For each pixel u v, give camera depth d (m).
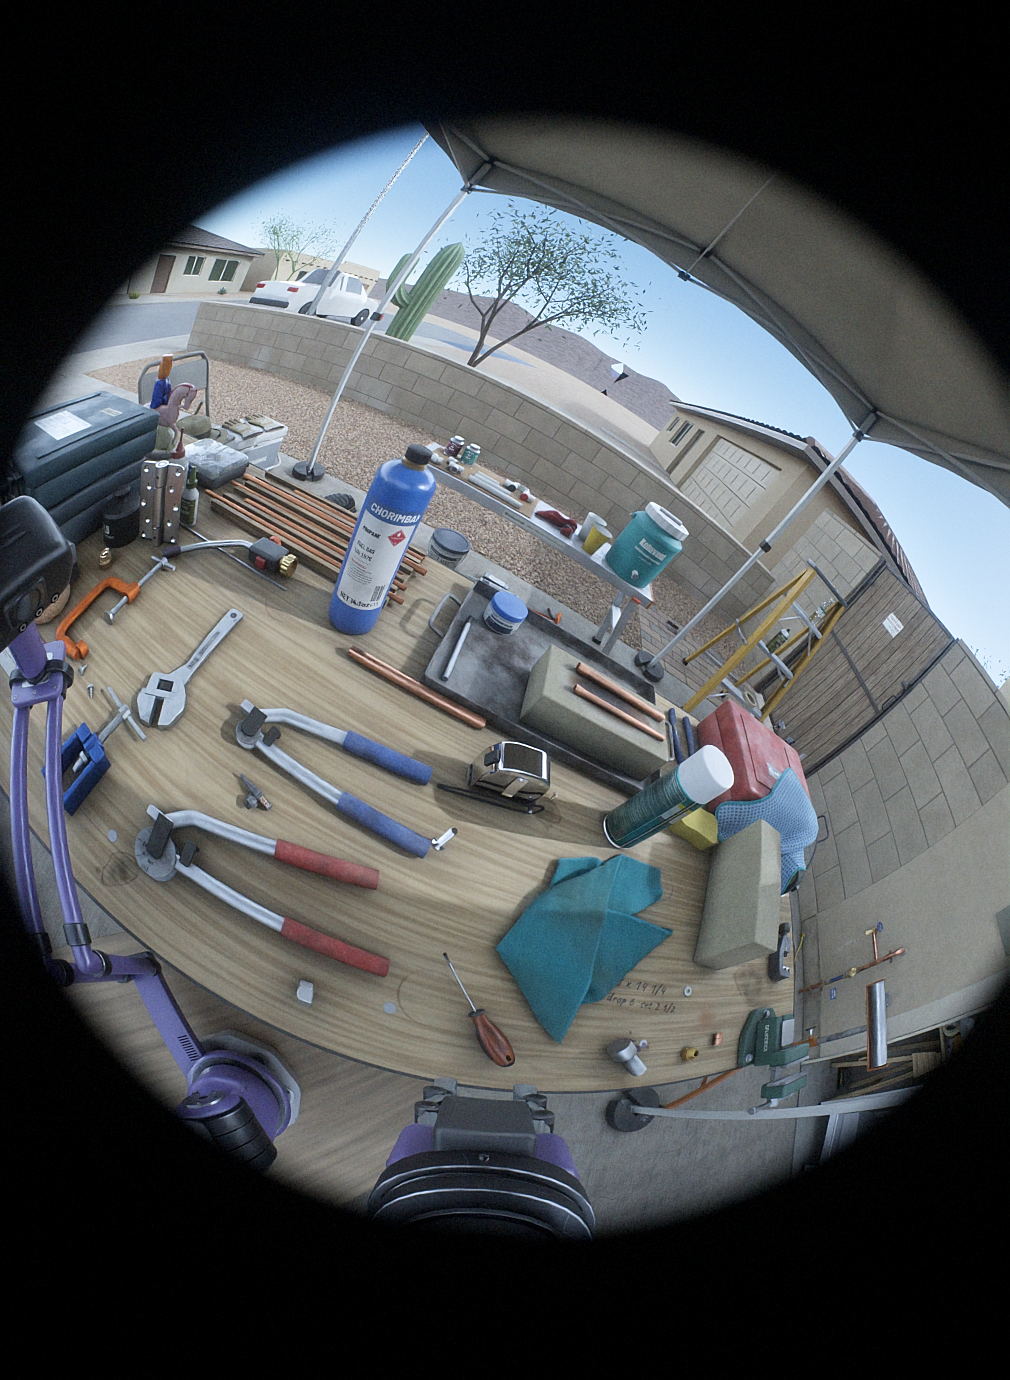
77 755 0.204
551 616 2.258
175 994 0.224
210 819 0.280
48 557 0.082
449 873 0.407
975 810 0.995
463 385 3.057
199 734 0.332
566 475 3.526
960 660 1.412
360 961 0.277
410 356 2.870
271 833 0.326
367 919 0.326
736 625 2.407
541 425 3.245
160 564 0.384
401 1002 0.282
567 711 0.576
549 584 2.531
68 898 0.096
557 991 0.349
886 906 1.276
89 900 0.396
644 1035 0.354
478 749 0.536
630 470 3.391
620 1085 0.288
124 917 0.164
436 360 2.896
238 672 0.404
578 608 2.533
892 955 1.001
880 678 2.126
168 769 0.286
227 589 0.455
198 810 0.287
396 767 0.439
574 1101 0.712
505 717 0.593
